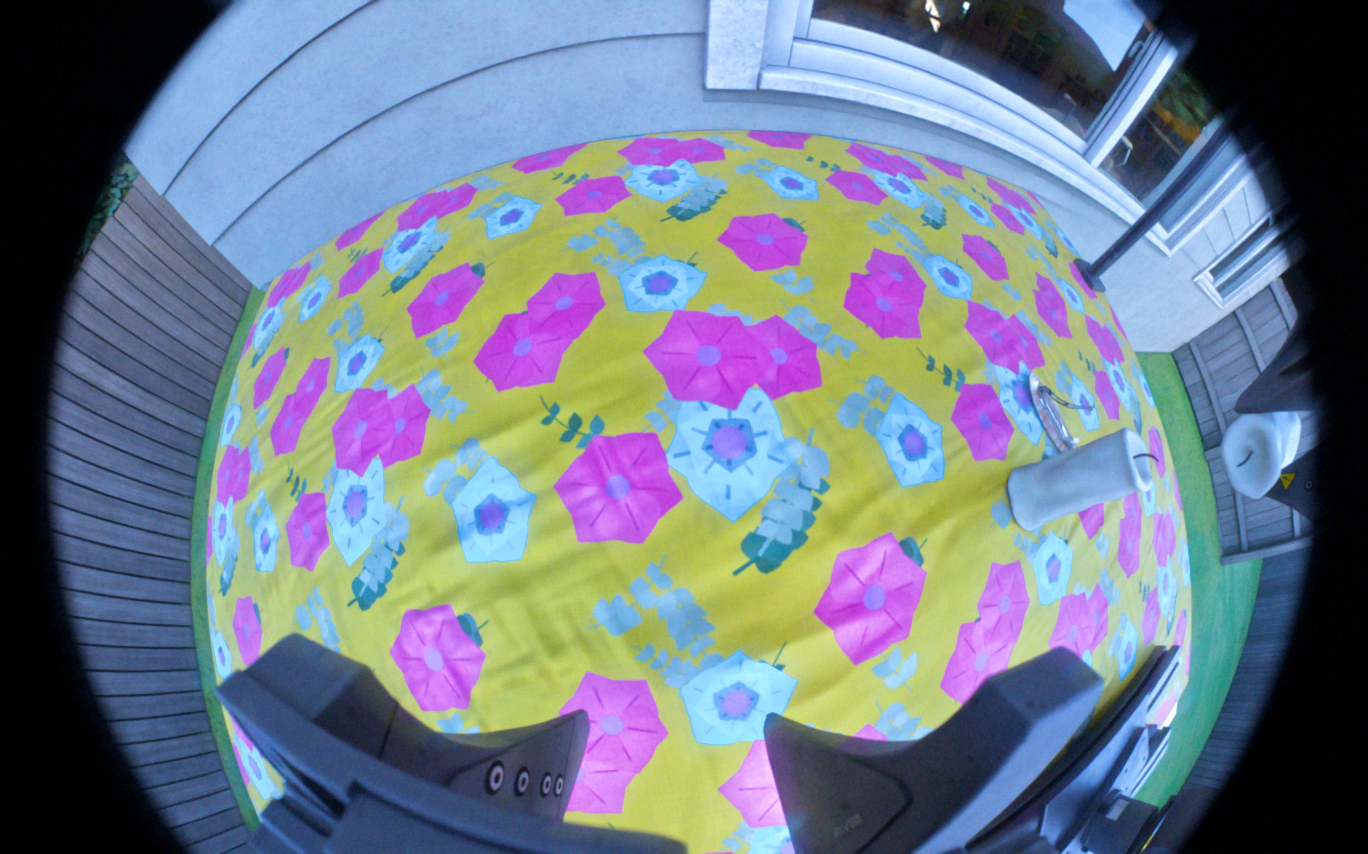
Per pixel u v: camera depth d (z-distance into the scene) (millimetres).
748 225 288
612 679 187
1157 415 249
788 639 195
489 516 214
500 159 371
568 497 218
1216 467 1013
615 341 250
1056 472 174
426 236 295
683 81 317
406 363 248
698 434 230
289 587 189
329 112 184
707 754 173
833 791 57
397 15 122
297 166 221
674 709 183
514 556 207
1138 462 115
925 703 177
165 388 774
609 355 246
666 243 279
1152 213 149
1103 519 209
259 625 174
